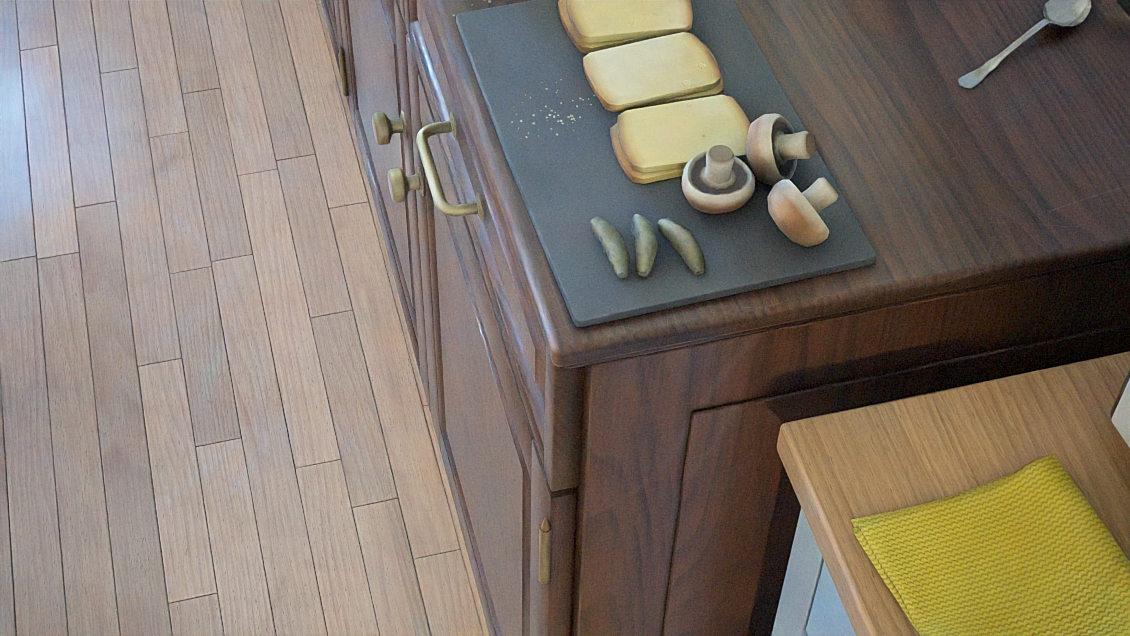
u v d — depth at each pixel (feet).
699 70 3.737
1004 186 3.604
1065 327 3.746
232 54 8.280
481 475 5.094
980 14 3.979
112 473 6.640
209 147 7.850
